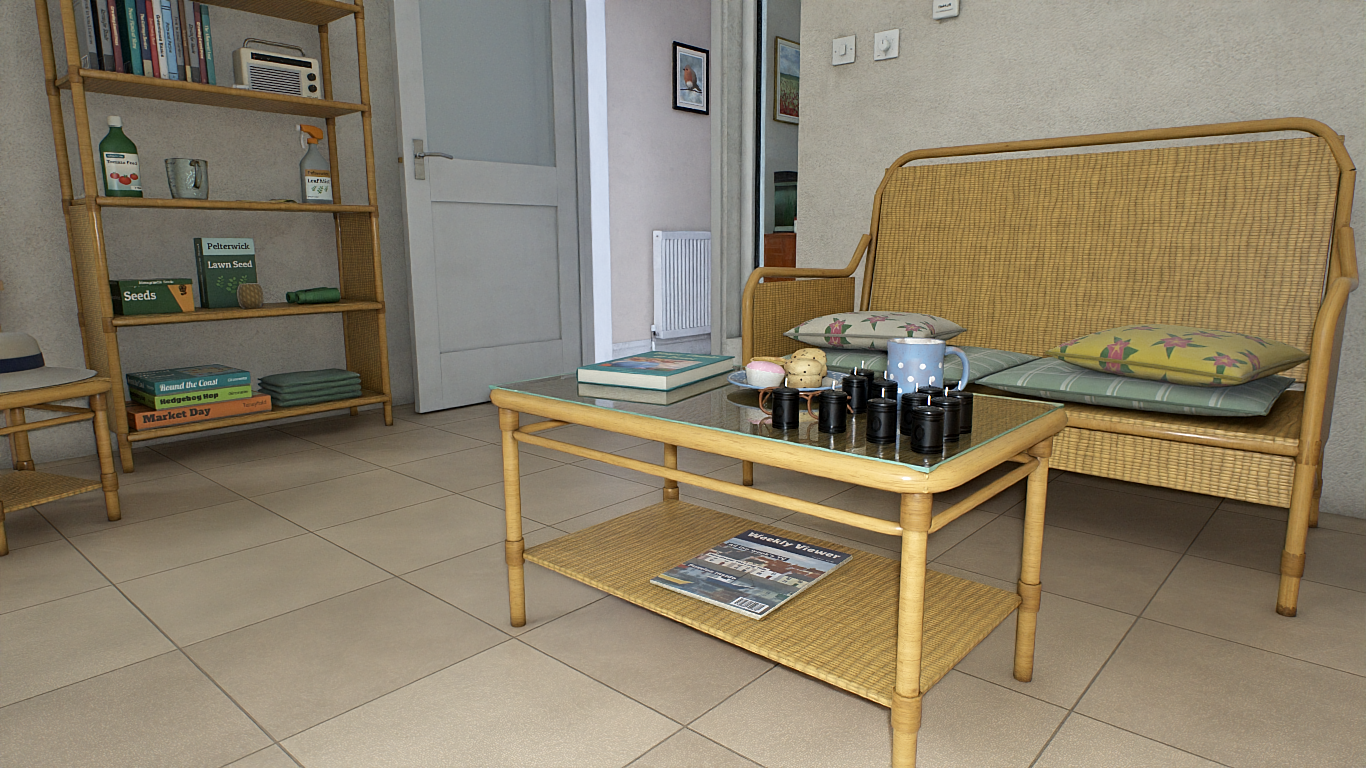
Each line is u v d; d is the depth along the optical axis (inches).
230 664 51.93
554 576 65.45
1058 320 87.73
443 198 126.79
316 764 41.86
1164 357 63.16
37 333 99.06
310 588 63.40
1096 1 87.12
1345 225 71.68
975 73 96.62
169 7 95.39
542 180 140.71
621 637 55.22
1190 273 79.65
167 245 108.36
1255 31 78.44
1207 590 62.16
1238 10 79.10
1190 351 62.38
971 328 94.05
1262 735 43.88
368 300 119.73
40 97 96.71
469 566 67.58
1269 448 57.07
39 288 98.71
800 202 115.28
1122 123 87.07
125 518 80.01
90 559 69.54
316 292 113.95
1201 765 41.40
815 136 112.21
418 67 121.17
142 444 108.83
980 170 93.54
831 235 112.67
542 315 144.77
